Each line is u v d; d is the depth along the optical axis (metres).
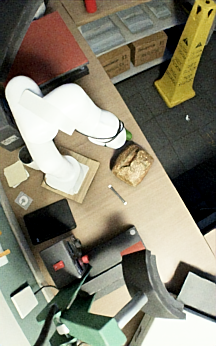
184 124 1.834
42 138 0.412
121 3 1.026
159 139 1.805
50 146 0.588
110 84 0.937
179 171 1.763
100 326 0.280
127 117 0.912
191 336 0.635
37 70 0.787
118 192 0.857
